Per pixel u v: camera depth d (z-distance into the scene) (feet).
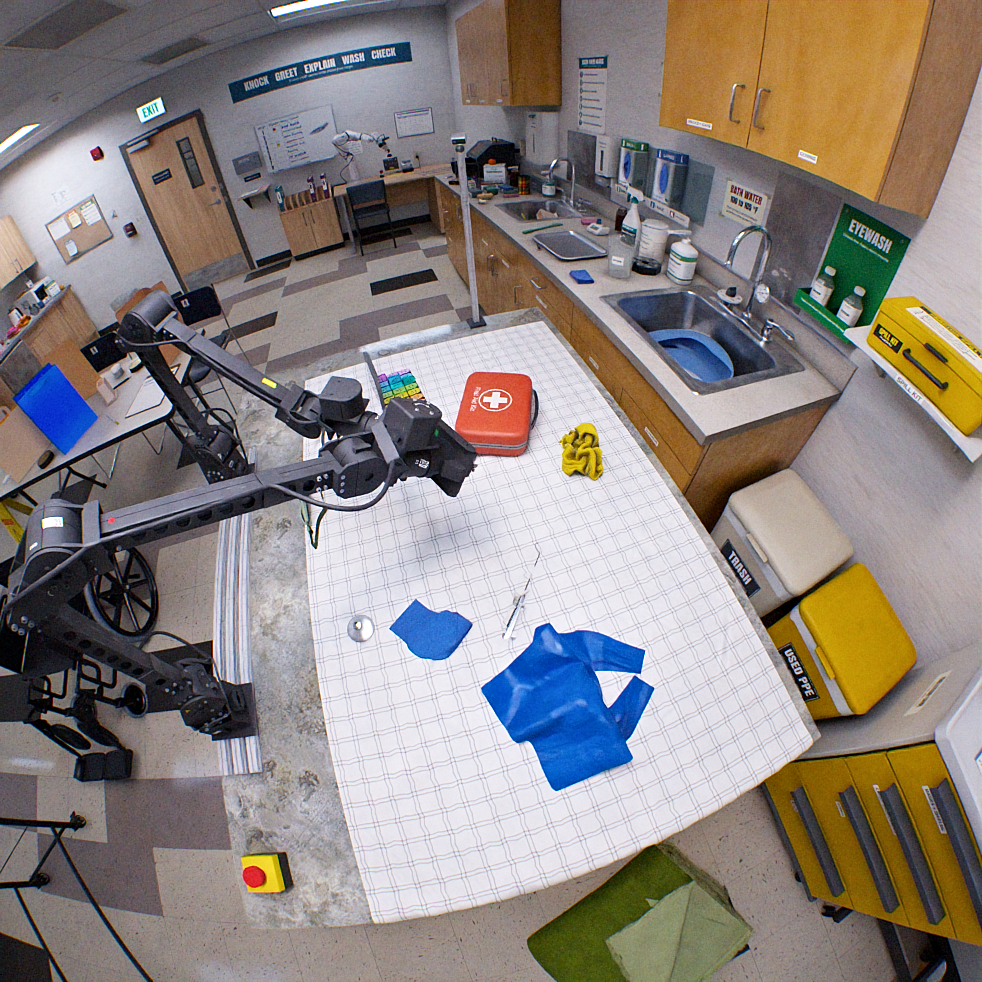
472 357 4.284
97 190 8.705
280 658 2.424
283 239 13.560
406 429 1.764
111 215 9.613
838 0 0.884
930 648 2.409
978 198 1.203
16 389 7.796
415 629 2.526
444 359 4.296
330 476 1.640
